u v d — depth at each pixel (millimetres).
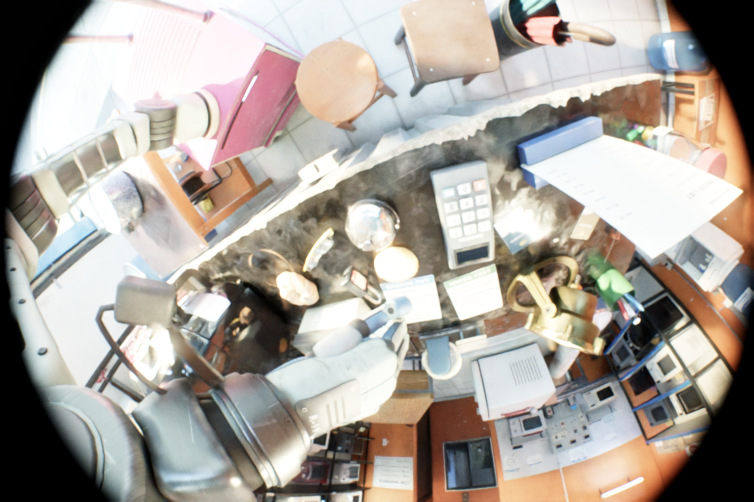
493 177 270
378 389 119
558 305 298
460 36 491
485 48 503
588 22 535
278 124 947
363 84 616
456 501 2159
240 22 410
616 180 135
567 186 171
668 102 536
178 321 299
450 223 279
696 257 608
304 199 309
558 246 329
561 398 1802
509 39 508
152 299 55
